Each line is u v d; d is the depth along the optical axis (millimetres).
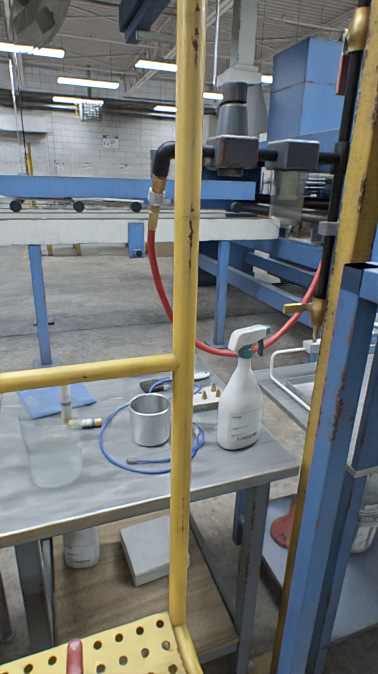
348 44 715
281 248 3612
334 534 1029
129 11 4601
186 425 500
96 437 931
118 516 739
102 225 2949
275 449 906
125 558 1282
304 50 3514
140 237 3061
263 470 838
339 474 660
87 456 866
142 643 599
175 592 602
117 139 14867
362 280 535
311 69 3528
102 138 14688
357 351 579
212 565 1286
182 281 435
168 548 1262
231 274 4627
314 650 1169
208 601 1157
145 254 8195
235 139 641
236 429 876
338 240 749
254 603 1039
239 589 1038
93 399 1075
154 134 15240
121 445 905
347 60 722
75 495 759
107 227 2966
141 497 758
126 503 743
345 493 973
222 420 881
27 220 2771
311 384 1329
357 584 1334
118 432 952
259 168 5557
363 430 895
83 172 14862
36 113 13750
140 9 4354
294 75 3676
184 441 508
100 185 2862
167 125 15287
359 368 592
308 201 4116
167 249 8008
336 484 667
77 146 14507
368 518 1376
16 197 2719
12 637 1295
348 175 709
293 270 4831
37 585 781
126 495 762
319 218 3976
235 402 857
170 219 3106
